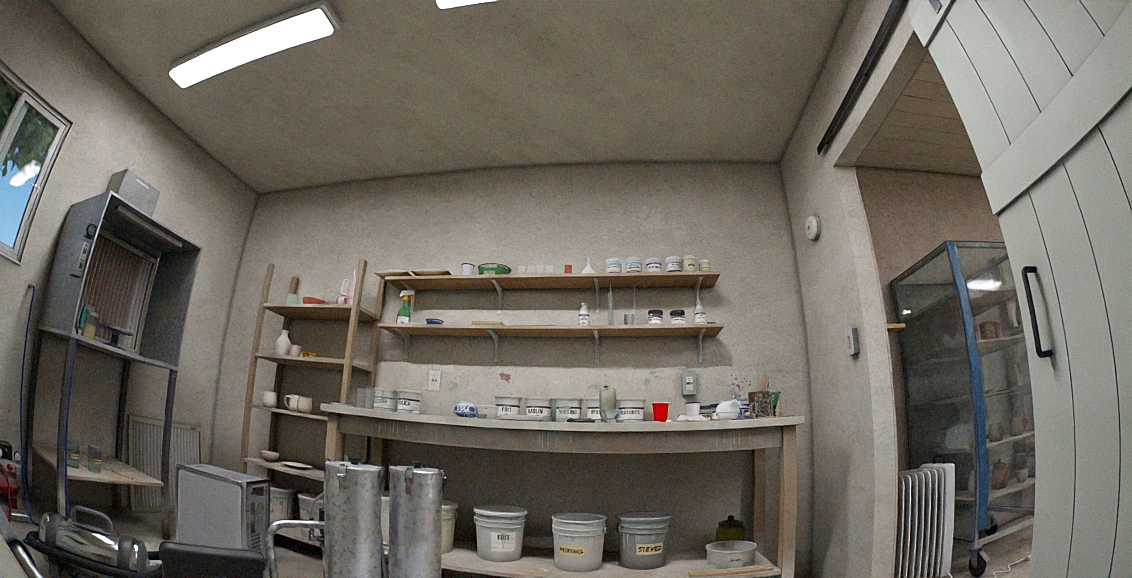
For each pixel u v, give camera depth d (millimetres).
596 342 2491
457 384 2531
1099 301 497
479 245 2807
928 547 1358
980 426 1508
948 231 2493
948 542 1346
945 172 2621
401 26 1819
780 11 1671
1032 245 719
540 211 2839
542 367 2517
